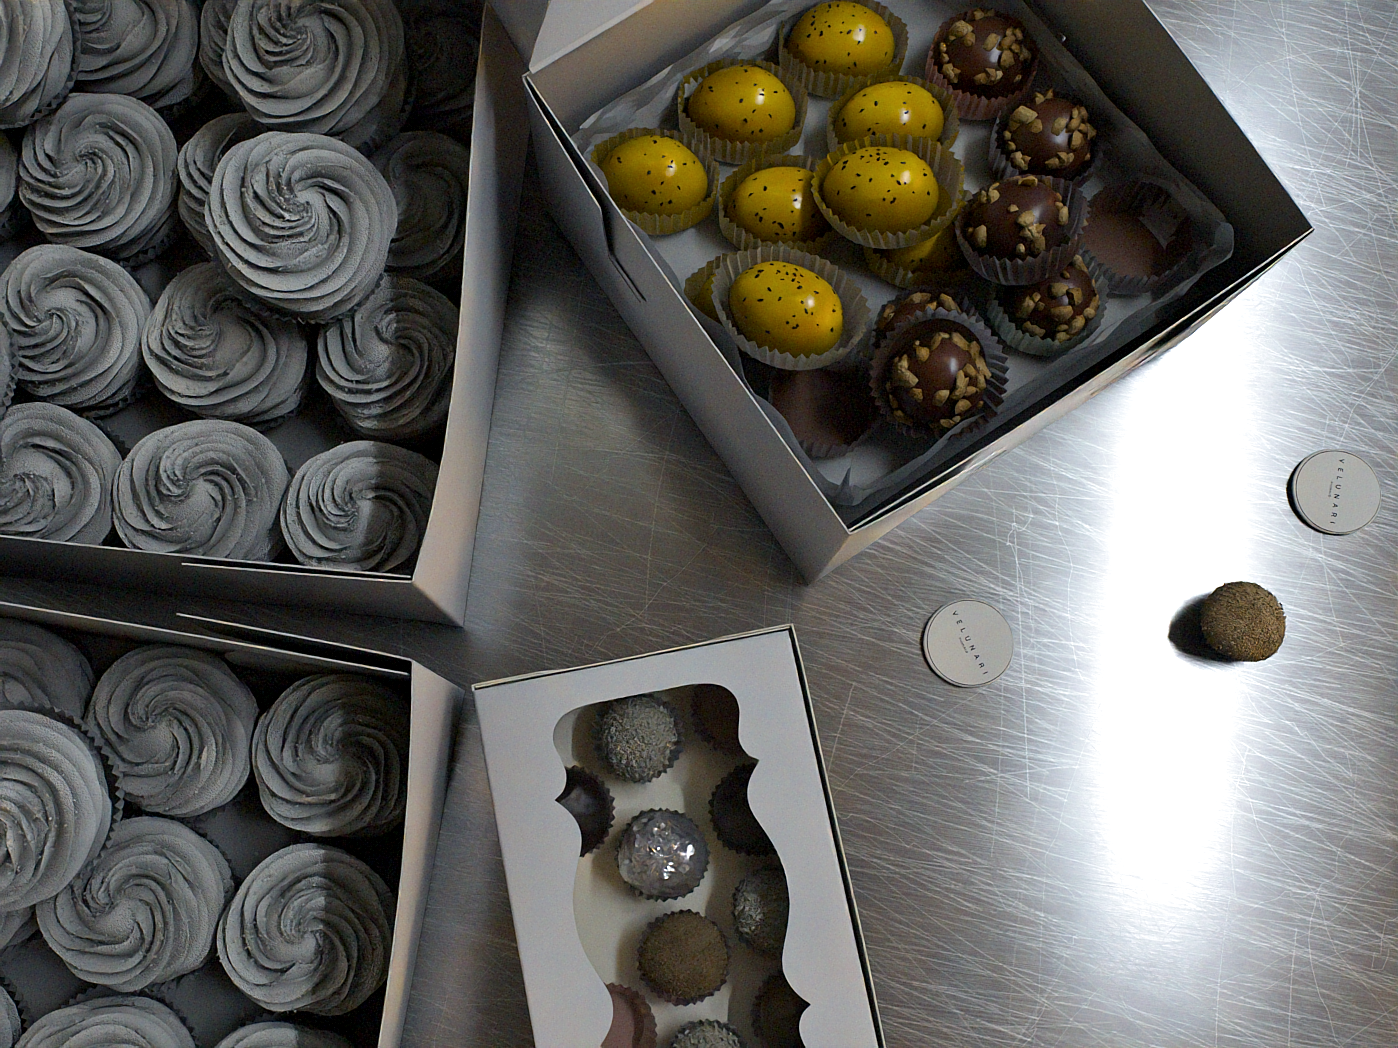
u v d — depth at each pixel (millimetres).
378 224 422
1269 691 479
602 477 491
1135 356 420
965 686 477
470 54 472
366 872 431
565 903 424
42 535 441
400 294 454
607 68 438
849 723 477
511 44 409
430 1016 460
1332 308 502
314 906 419
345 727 427
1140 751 475
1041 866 469
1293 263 505
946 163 429
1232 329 501
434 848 462
